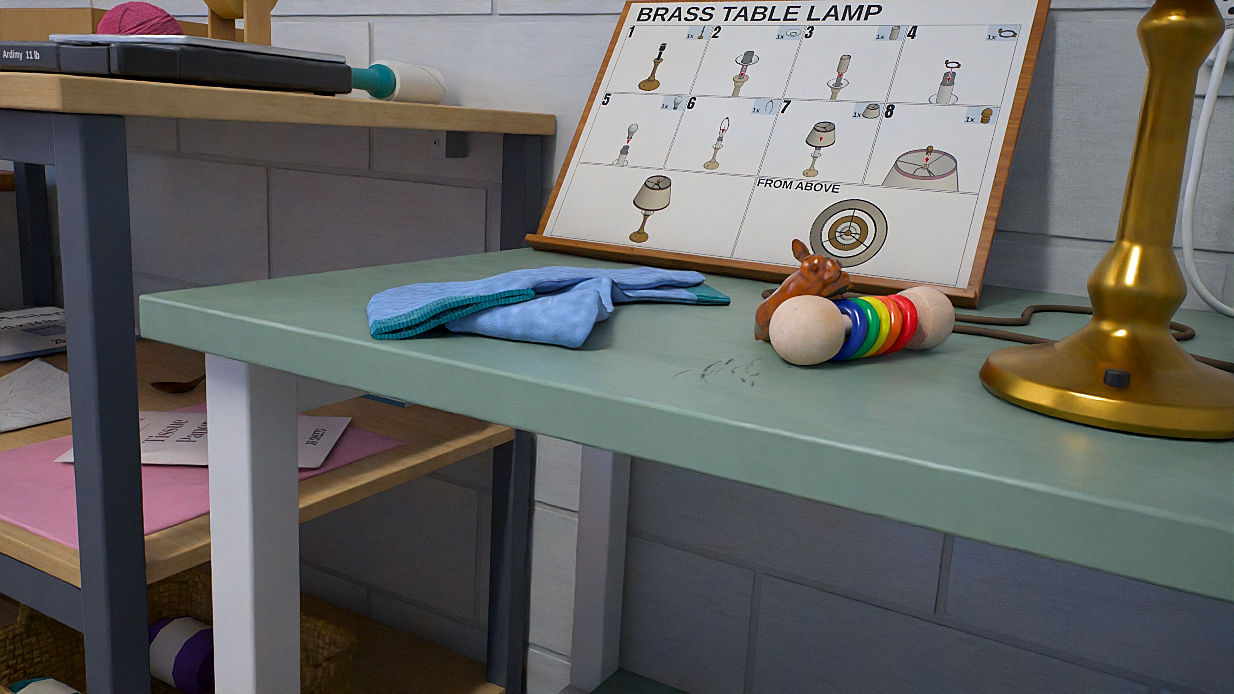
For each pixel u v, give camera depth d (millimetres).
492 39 1204
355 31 1313
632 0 1082
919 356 604
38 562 810
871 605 1066
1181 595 911
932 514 405
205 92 759
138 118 1569
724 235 910
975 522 397
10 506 885
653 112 1004
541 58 1173
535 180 1169
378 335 561
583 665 1181
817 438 427
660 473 1176
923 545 1027
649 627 1218
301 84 893
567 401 490
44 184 1693
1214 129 843
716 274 910
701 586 1171
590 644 1171
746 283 864
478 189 1250
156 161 1563
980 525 396
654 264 934
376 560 1447
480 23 1209
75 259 717
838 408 475
